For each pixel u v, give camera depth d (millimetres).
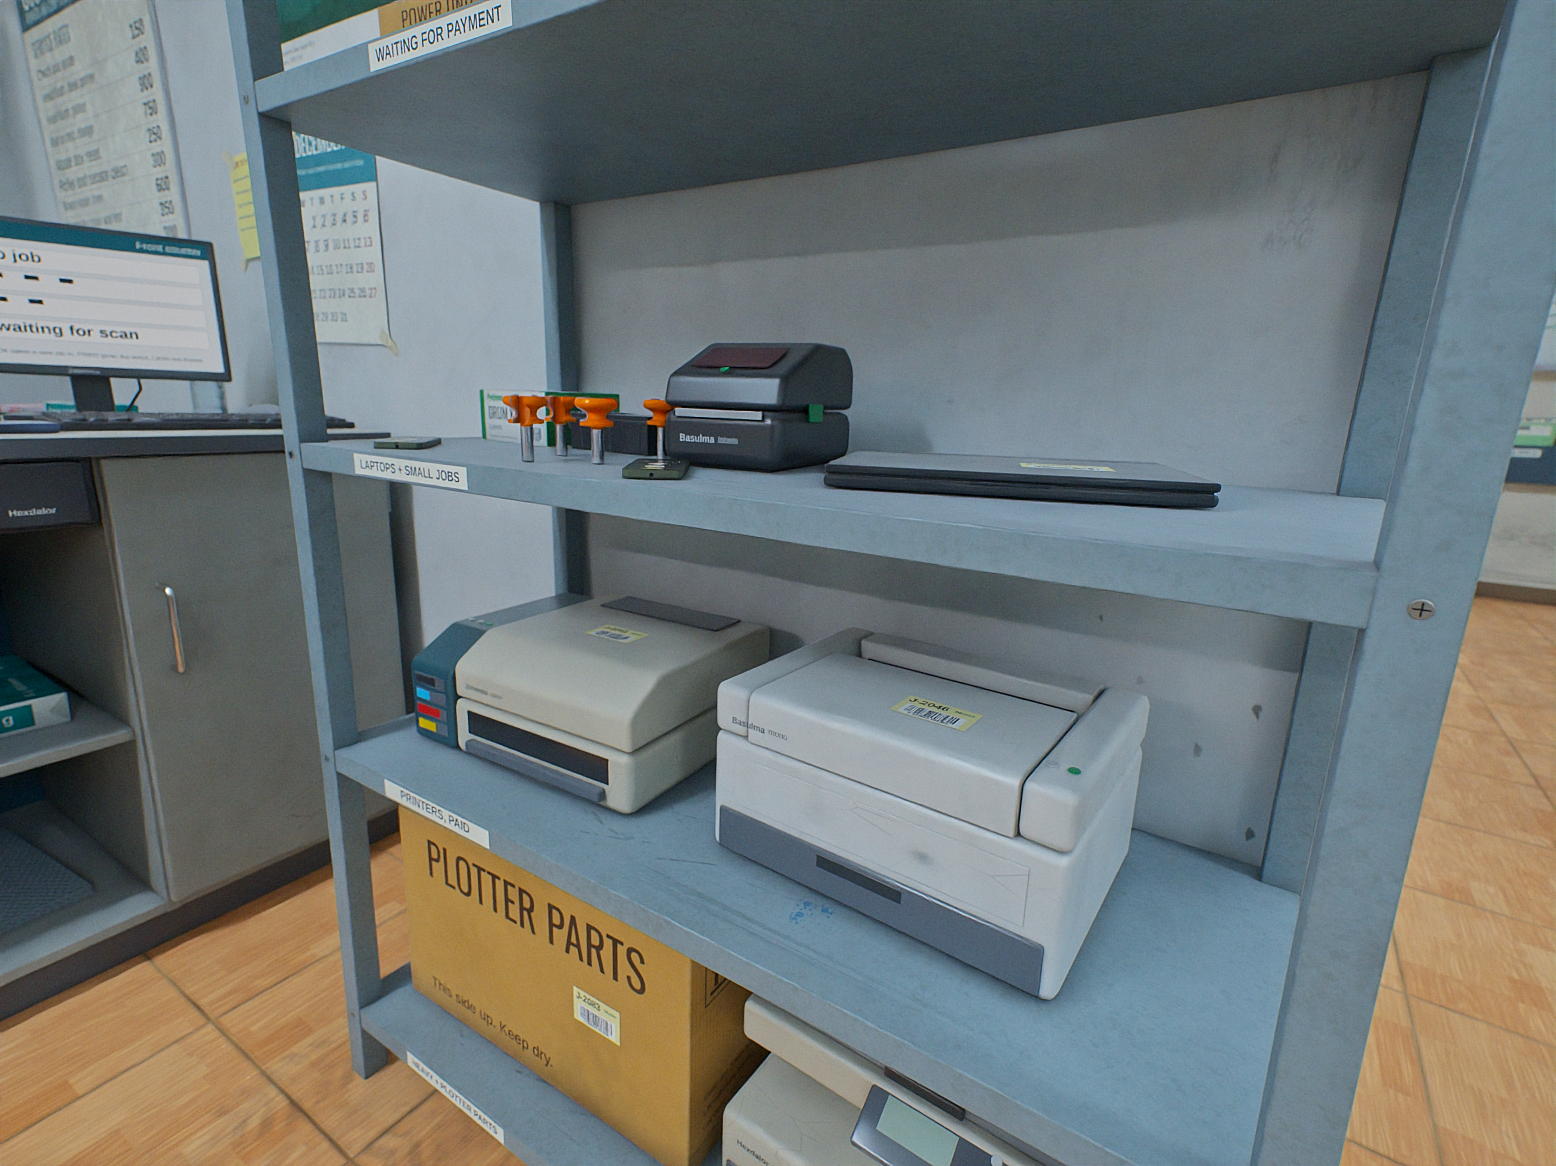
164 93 1814
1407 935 1519
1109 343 823
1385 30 582
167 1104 1090
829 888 724
